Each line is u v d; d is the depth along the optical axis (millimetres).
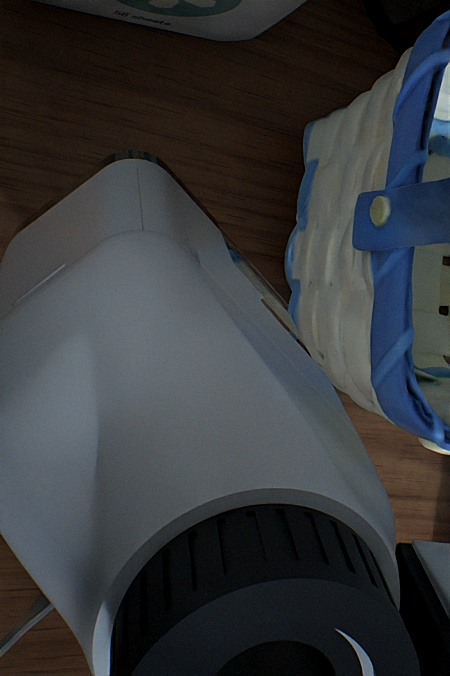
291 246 389
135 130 378
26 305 120
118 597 99
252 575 89
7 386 112
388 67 451
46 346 113
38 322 115
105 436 107
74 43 368
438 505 442
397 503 429
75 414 108
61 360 111
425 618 106
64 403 109
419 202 288
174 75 390
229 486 100
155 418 107
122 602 98
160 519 99
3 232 347
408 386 298
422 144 304
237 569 90
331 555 94
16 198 351
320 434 114
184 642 87
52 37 364
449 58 311
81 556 103
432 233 280
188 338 110
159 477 103
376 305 305
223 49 403
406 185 302
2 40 354
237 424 107
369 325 319
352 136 358
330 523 101
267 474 102
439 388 382
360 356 320
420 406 298
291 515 99
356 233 315
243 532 96
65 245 137
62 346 112
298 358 146
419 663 105
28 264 142
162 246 121
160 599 91
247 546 93
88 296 115
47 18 364
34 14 361
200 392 108
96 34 373
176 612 87
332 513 104
